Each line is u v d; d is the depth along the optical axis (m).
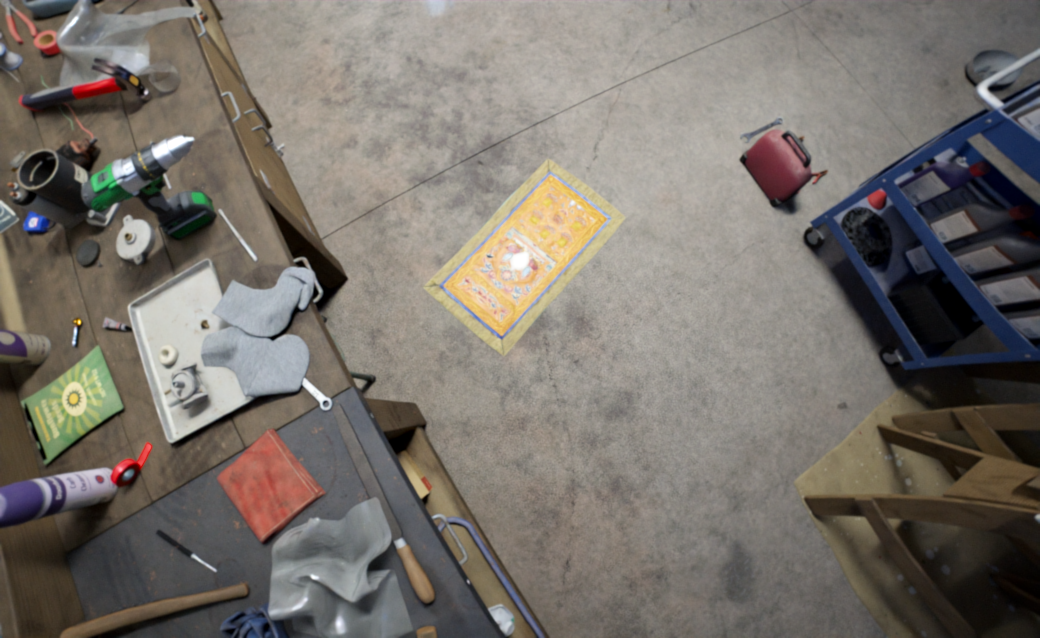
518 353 1.704
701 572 1.510
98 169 0.899
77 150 0.852
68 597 0.678
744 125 1.946
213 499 0.740
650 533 1.549
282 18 2.102
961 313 1.329
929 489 1.558
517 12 2.091
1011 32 2.115
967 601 1.466
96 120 0.932
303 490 0.740
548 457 1.617
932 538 1.515
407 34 2.058
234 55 1.910
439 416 1.651
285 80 2.002
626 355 1.702
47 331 0.811
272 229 0.859
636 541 1.543
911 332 1.490
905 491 1.559
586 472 1.604
